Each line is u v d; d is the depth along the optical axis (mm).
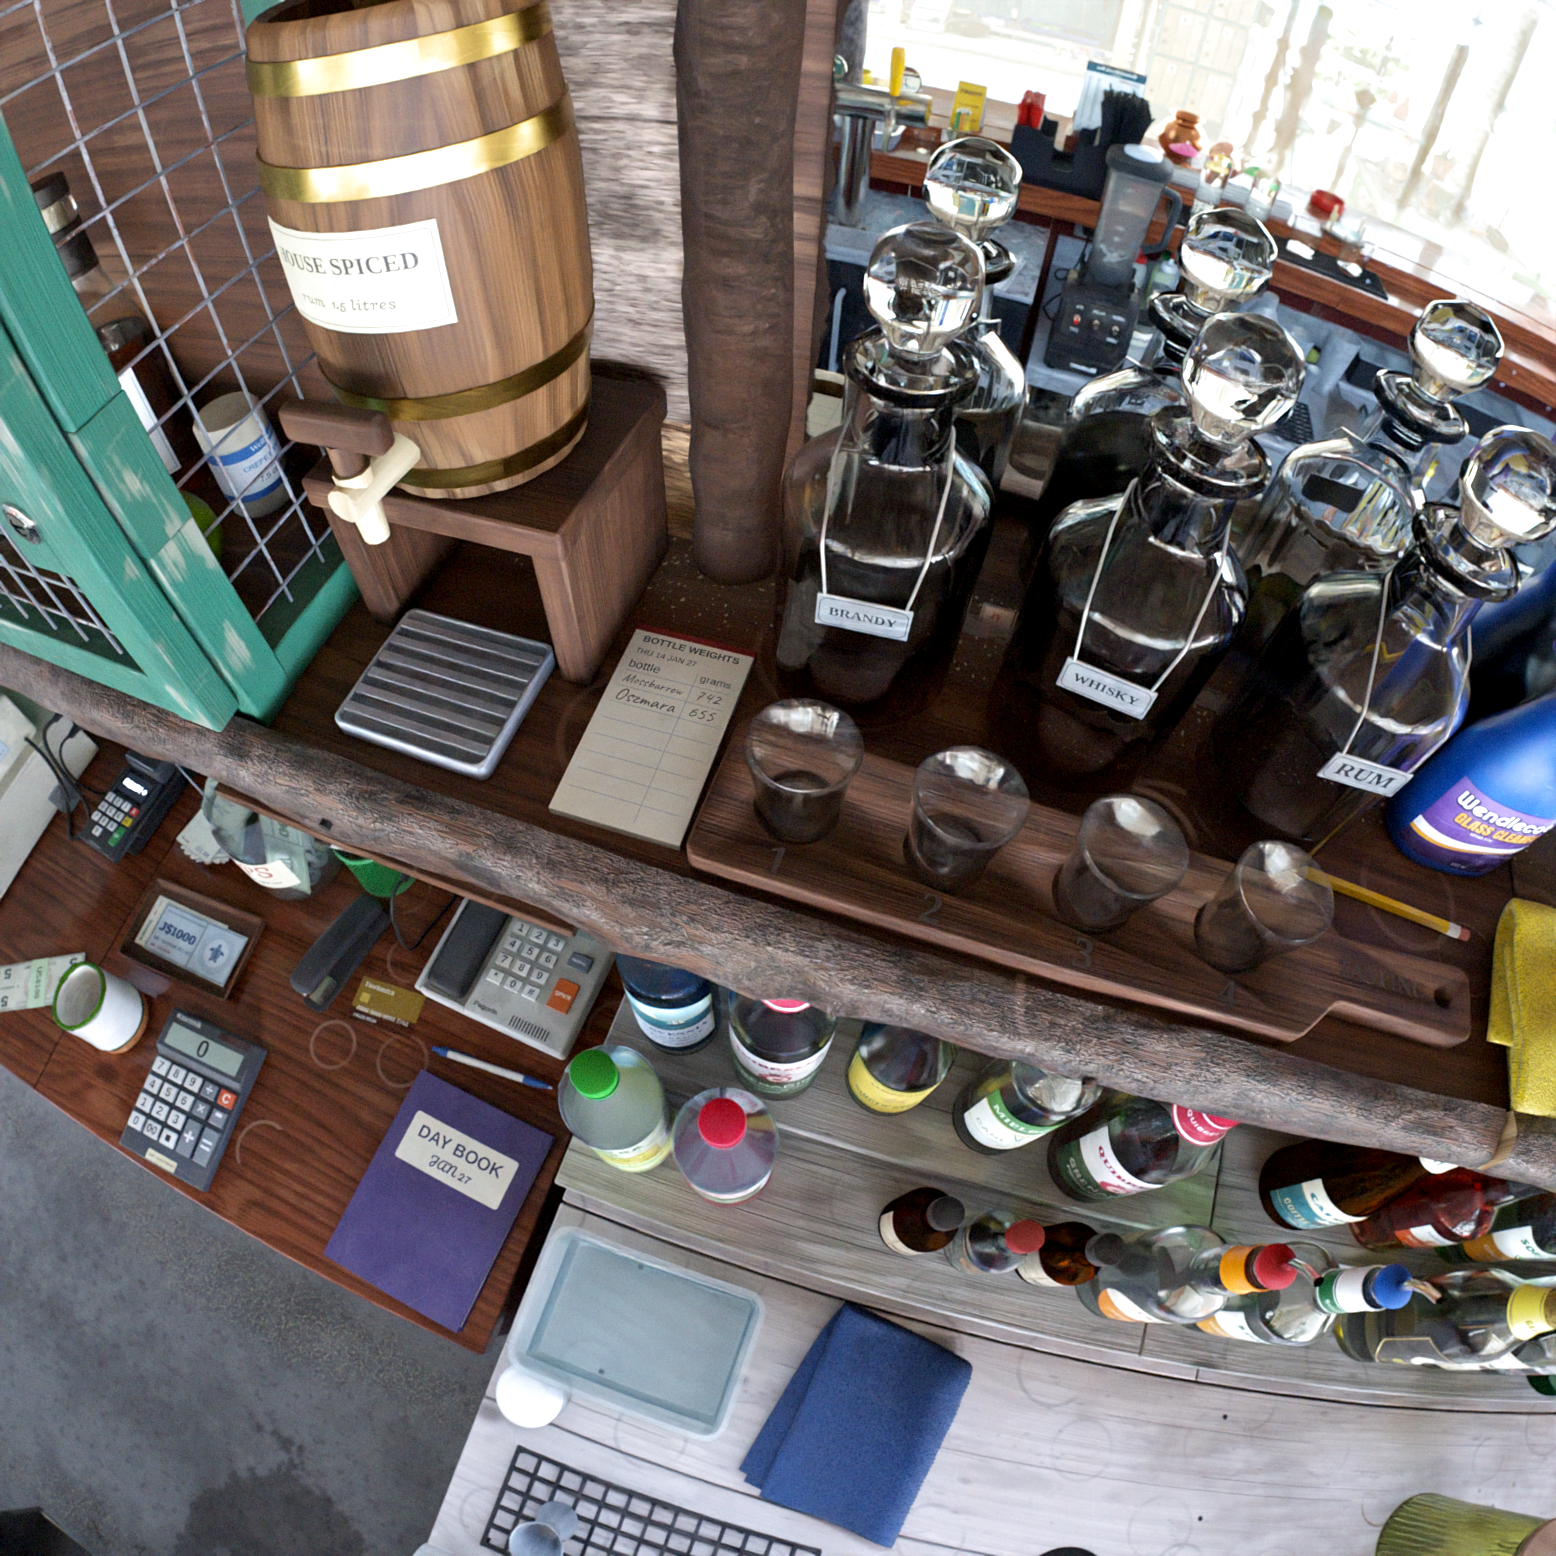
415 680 446
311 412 294
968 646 493
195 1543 1157
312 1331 1442
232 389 514
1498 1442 656
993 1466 689
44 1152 1545
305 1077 889
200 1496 1216
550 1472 669
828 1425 693
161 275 438
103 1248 1459
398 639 460
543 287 305
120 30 291
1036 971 383
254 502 517
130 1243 1476
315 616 457
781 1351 746
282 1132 854
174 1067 859
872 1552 643
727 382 389
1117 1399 722
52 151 362
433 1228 804
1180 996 369
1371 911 415
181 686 375
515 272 291
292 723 444
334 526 413
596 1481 660
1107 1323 710
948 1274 735
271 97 218
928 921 384
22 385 237
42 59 304
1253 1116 369
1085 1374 736
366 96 217
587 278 332
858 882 392
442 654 455
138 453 300
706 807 409
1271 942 384
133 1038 876
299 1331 1439
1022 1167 765
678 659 470
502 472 366
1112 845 408
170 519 330
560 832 419
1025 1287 729
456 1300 767
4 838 945
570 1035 909
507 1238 820
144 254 426
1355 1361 678
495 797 427
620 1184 767
